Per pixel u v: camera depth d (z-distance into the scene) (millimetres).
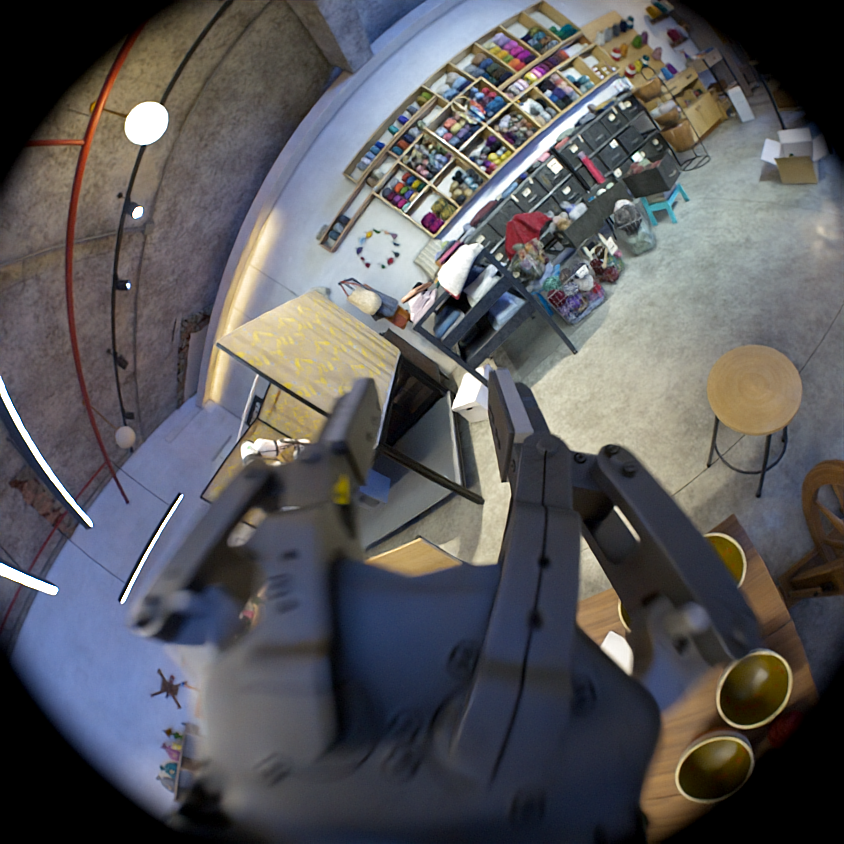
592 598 312
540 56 873
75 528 1091
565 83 1062
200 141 817
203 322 2699
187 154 818
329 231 2278
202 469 2959
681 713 90
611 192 1378
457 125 1500
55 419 767
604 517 57
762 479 379
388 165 1930
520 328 2535
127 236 847
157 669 966
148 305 1517
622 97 913
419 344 3213
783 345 434
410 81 1291
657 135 1079
